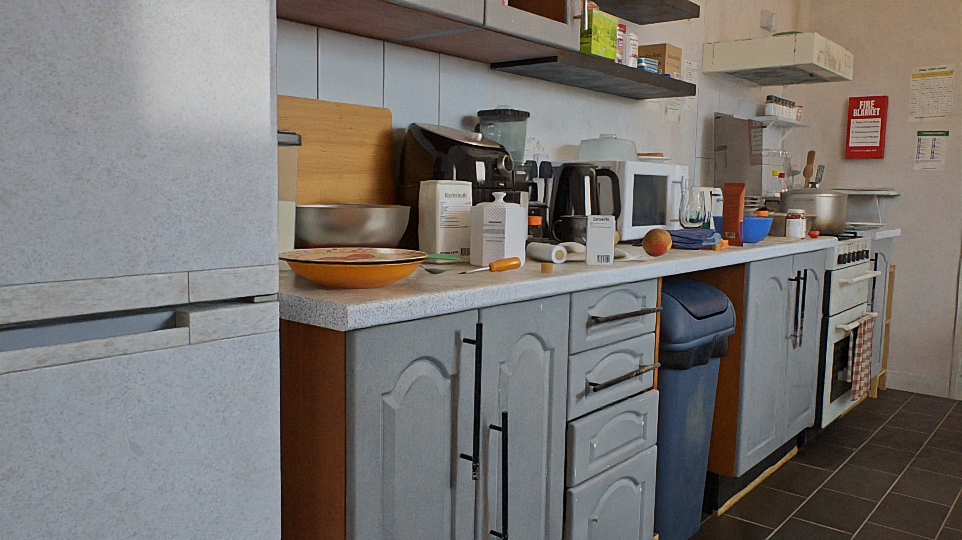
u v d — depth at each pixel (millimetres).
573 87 2565
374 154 1862
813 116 4405
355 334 1140
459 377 1334
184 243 931
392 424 1218
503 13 1748
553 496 1604
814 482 2837
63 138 814
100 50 836
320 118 1733
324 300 1110
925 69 4027
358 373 1150
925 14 4011
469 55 2081
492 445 1425
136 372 898
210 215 955
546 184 2406
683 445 2221
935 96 4006
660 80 2534
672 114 3145
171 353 930
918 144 4072
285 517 1281
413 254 1335
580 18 1995
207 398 973
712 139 3474
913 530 2447
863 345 3241
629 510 1839
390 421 1216
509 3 2125
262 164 1007
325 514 1209
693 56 3253
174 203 917
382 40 1893
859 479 2876
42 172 801
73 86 818
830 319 3056
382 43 1885
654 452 1917
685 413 2201
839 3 4275
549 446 1583
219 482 997
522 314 1463
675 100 3155
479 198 1784
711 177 3500
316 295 1158
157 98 890
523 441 1504
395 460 1229
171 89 902
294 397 1240
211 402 978
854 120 4225
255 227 1007
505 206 1597
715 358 2324
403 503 1252
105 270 860
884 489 2783
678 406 2156
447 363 1306
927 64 4020
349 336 1142
